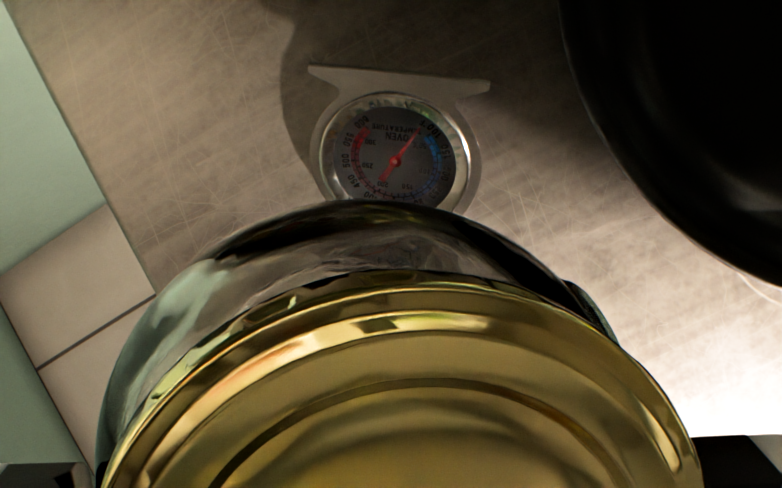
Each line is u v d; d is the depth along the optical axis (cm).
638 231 31.5
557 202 31.8
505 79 30.9
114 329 126.7
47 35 33.4
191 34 32.4
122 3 32.5
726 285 31.4
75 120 34.2
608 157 31.0
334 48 31.7
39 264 126.1
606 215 31.6
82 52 33.3
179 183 34.2
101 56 33.3
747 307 31.5
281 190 33.5
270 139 33.1
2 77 66.5
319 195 33.3
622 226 31.6
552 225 32.1
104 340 127.5
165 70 33.0
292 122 32.7
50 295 127.1
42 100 75.6
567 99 30.7
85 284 125.7
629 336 32.6
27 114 76.8
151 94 33.4
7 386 122.8
